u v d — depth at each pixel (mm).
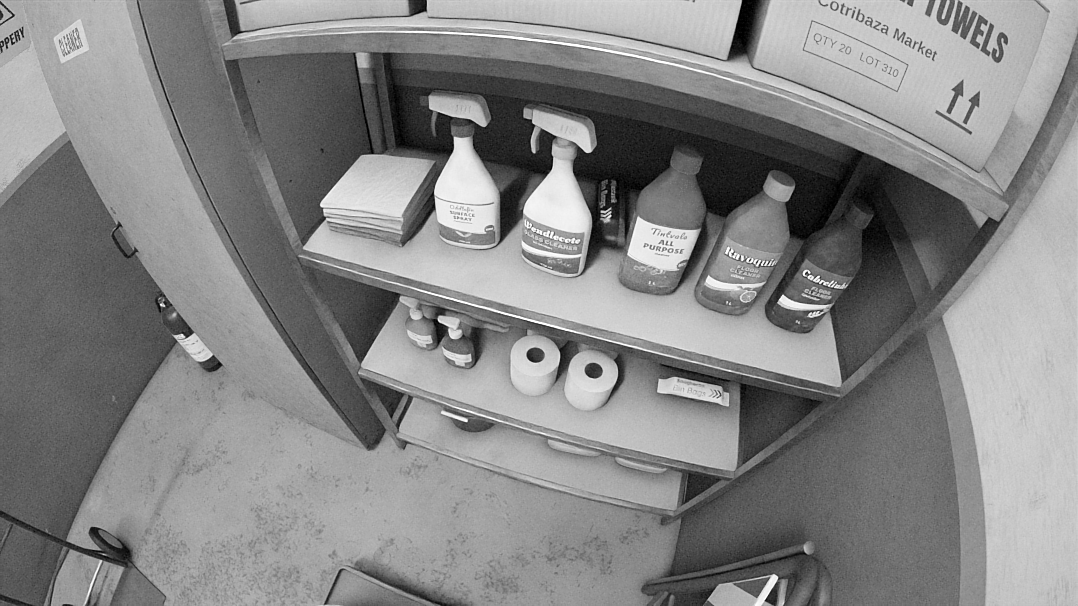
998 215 260
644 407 991
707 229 788
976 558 212
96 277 1138
